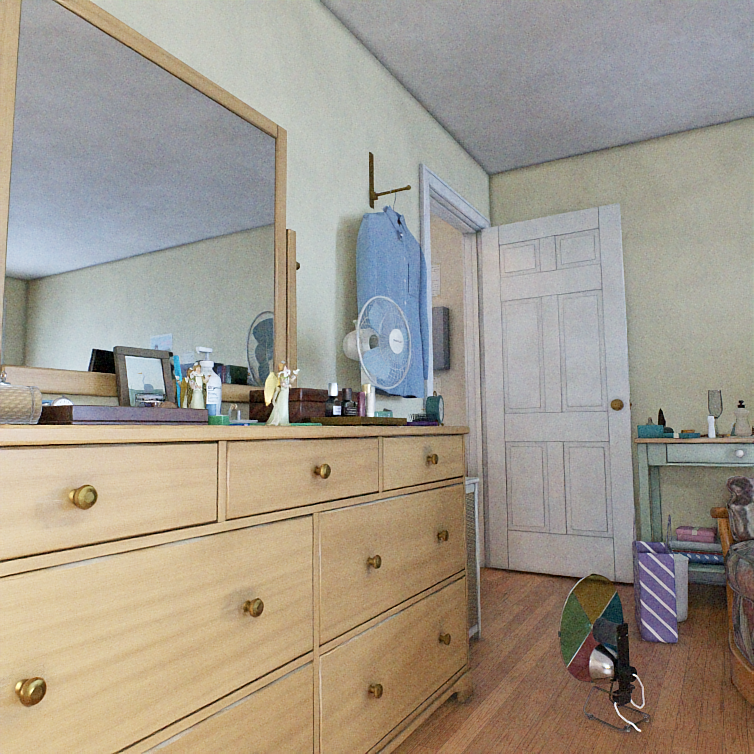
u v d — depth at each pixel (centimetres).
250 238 177.7
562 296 343.1
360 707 133.2
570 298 340.3
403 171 284.6
